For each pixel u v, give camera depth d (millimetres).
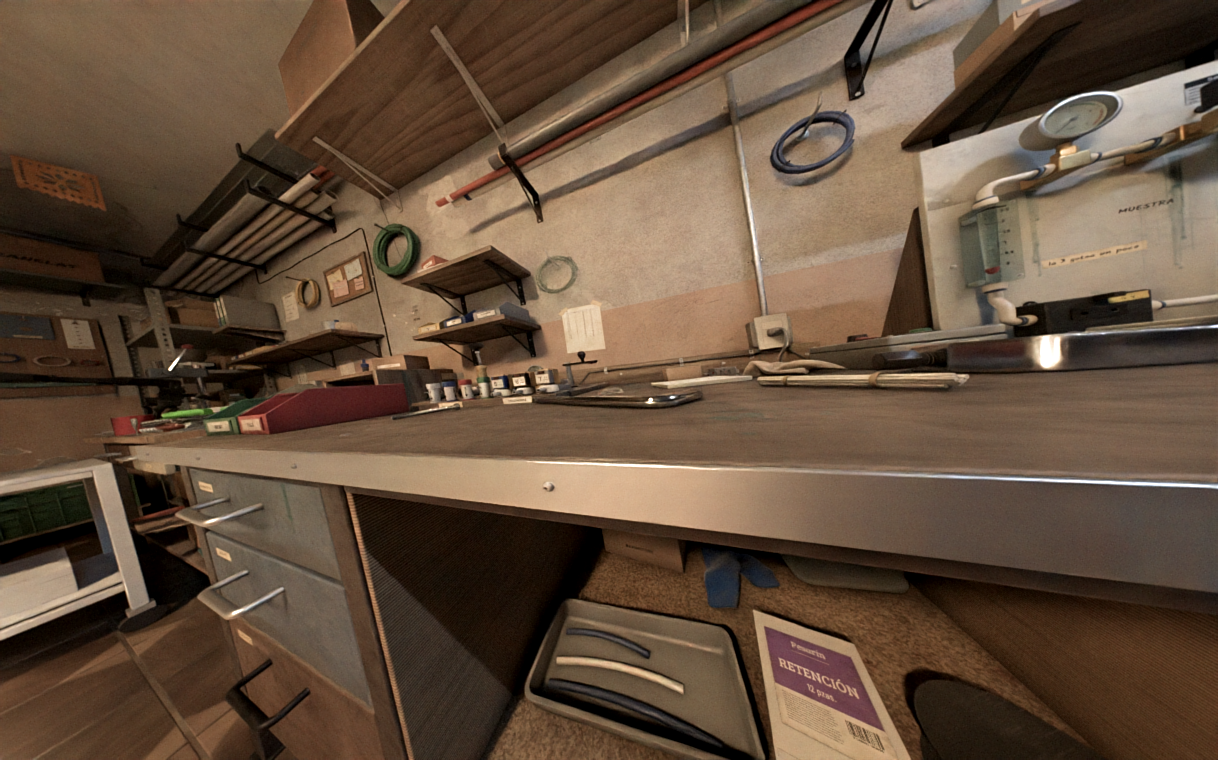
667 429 129
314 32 682
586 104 570
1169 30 346
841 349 412
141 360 1715
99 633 709
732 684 330
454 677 278
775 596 449
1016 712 248
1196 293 300
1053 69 381
